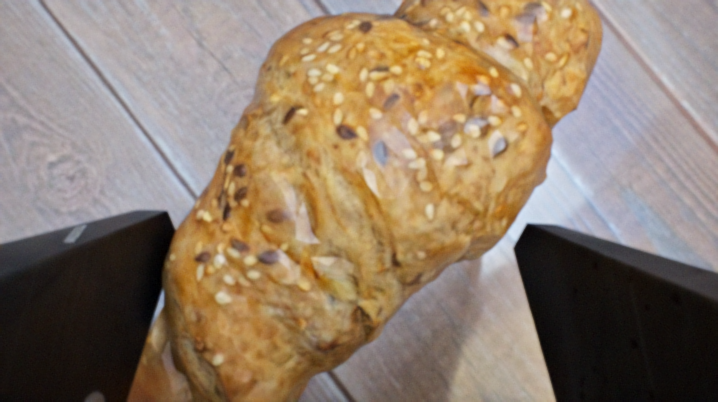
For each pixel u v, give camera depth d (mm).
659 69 132
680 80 132
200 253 84
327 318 83
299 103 80
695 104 132
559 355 85
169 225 99
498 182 84
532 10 89
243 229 83
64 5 125
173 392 87
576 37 93
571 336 81
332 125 77
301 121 79
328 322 84
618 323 68
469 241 88
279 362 87
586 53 95
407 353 119
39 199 119
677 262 70
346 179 77
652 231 127
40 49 123
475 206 83
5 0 124
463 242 87
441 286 122
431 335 120
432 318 121
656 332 60
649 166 129
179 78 124
